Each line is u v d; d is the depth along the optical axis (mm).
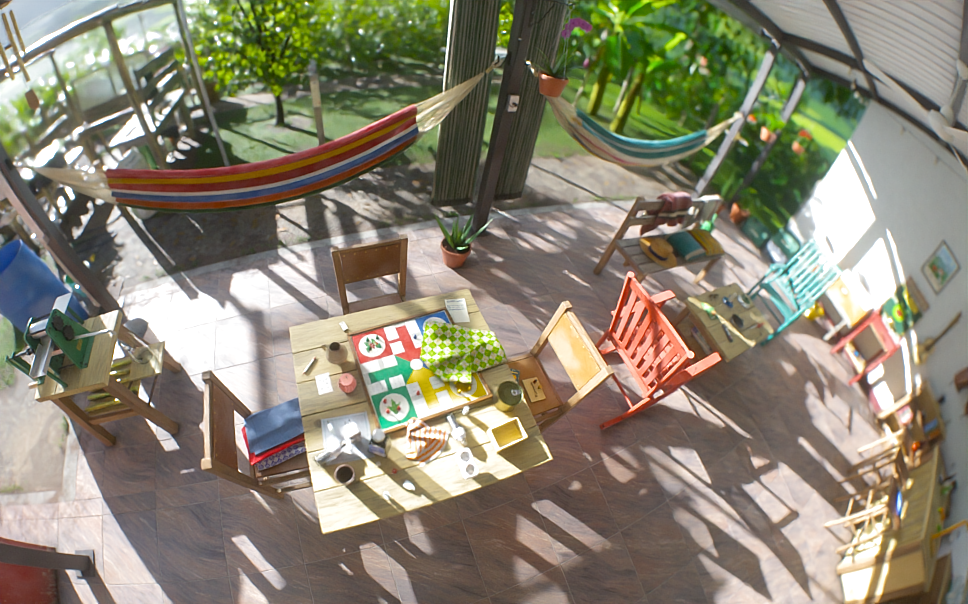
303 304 2523
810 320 2646
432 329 1466
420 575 1529
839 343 2422
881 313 1675
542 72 1621
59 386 1286
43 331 1166
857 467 1426
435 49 6211
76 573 1292
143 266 2769
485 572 1534
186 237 2996
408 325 1503
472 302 1601
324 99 5201
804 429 1867
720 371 2238
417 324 1507
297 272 2716
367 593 1470
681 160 4702
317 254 2844
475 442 1216
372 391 1318
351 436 1122
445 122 2210
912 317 1239
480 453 1192
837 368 2232
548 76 1534
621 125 4866
